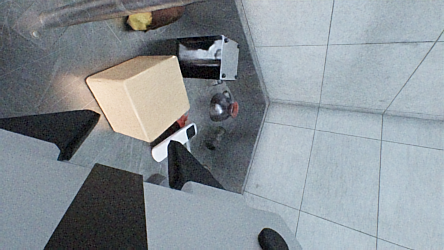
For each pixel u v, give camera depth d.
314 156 0.687
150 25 0.381
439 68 0.451
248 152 0.754
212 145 0.730
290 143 0.740
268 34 0.529
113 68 0.348
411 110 0.605
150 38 0.430
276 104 0.840
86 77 0.327
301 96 0.738
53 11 0.237
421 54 0.436
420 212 0.524
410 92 0.543
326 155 0.674
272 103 0.849
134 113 0.303
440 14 0.355
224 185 0.728
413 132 0.613
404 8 0.368
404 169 0.579
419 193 0.542
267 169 0.726
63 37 0.290
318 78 0.617
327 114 0.738
